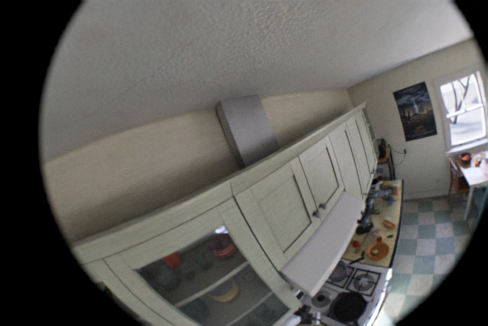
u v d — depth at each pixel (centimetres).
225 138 76.0
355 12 27.5
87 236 19.8
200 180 62.6
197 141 66.2
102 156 35.9
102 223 27.8
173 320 12.4
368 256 79.1
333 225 57.1
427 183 151.5
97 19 6.6
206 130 70.4
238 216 36.9
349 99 230.4
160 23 15.3
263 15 23.9
